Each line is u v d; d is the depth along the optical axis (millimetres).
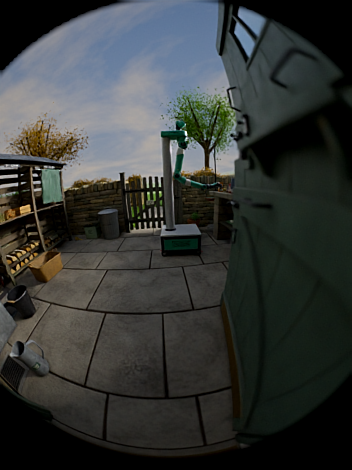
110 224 2408
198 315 903
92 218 2756
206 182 2735
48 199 1713
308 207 172
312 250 162
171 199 1762
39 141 3066
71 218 2708
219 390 352
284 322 219
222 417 178
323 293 128
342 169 77
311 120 86
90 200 2662
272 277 322
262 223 366
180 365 537
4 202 1026
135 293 1160
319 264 140
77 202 2622
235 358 399
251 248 466
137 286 1256
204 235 2490
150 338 727
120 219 2806
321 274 131
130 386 389
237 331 513
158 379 449
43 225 2070
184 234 1715
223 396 308
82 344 597
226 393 322
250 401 147
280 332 220
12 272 953
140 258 1791
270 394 114
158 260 1730
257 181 416
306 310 160
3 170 895
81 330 707
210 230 2643
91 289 1170
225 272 1394
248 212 472
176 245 1757
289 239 235
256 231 449
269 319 290
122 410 228
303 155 176
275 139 204
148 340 711
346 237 86
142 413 231
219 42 257
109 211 2365
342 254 92
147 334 758
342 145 61
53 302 902
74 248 2108
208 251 1890
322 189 144
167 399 330
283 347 184
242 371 323
